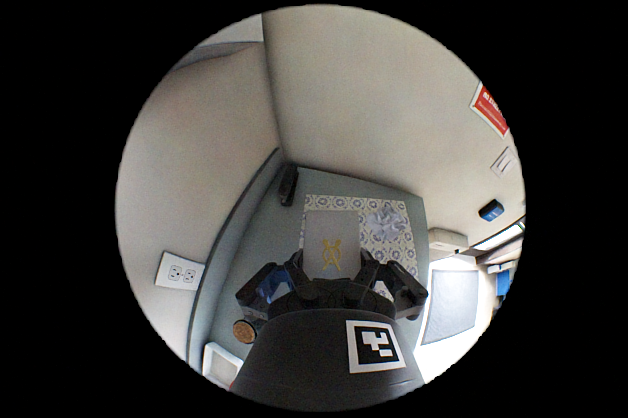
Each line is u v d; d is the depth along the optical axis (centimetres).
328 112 30.8
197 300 16.6
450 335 54.4
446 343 50.3
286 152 47.9
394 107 23.8
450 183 34.3
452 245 53.6
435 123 21.9
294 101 29.5
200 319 15.7
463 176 29.1
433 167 33.1
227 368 11.8
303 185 42.8
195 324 13.7
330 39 12.9
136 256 5.6
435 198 43.5
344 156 43.0
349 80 21.5
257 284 8.4
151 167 7.8
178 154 11.9
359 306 6.3
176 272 13.0
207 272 20.5
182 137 11.5
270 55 17.2
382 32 8.4
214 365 10.9
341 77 21.3
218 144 19.6
